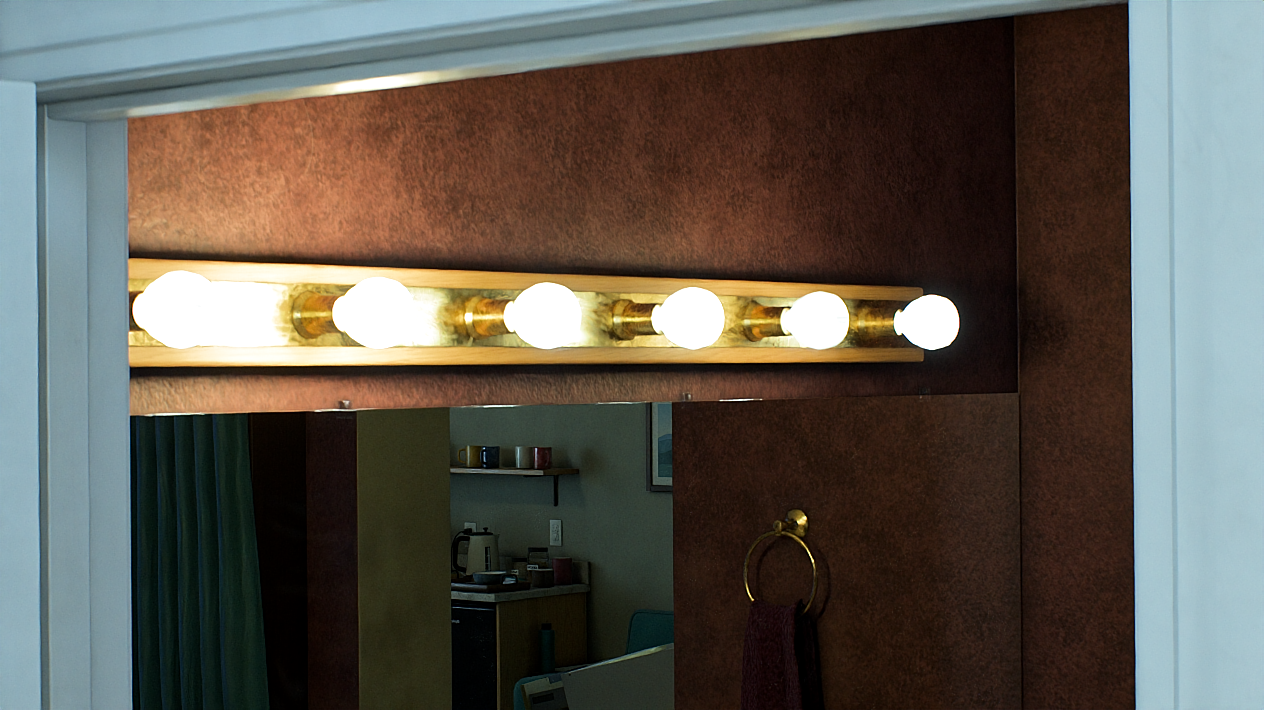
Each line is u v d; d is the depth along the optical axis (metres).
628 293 3.207
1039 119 4.035
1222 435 1.032
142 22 1.501
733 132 3.474
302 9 1.408
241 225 2.769
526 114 3.139
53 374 1.659
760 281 3.442
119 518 1.715
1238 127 1.027
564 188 3.194
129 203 2.647
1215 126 1.033
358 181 2.910
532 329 2.885
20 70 1.586
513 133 3.120
